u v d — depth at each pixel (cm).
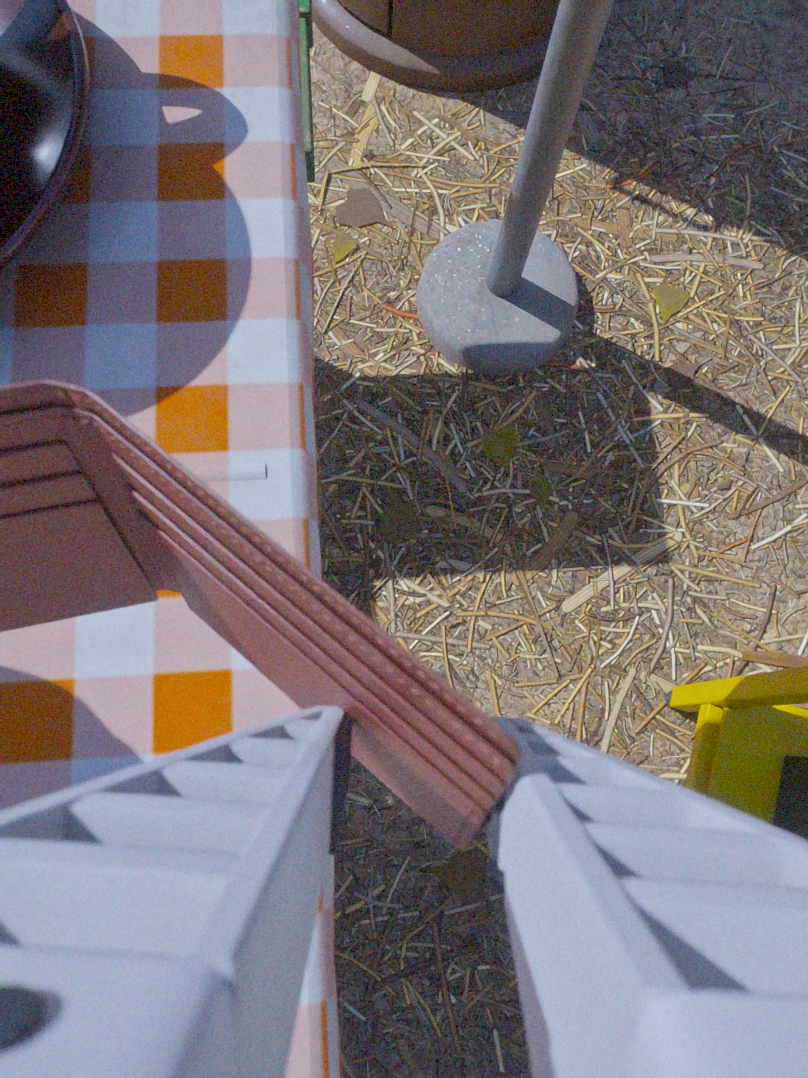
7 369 22.6
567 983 5.8
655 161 114.9
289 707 20.7
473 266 104.9
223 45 25.4
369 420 103.8
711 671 97.9
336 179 112.1
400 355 106.2
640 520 102.1
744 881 6.7
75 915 5.5
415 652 97.0
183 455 22.2
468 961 89.2
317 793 8.1
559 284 105.3
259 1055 5.2
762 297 110.4
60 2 22.9
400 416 104.1
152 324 23.1
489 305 103.5
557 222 111.9
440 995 88.3
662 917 5.5
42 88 23.1
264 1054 5.5
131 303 23.2
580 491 102.7
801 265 111.8
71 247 23.5
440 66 112.9
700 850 6.7
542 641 98.0
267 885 5.3
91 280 23.3
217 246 23.7
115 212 23.9
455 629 97.9
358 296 108.0
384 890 90.6
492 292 103.7
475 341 103.0
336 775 9.9
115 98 24.8
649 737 95.8
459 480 102.4
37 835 6.4
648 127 116.2
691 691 89.2
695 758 83.1
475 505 101.7
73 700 20.5
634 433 104.9
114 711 20.5
